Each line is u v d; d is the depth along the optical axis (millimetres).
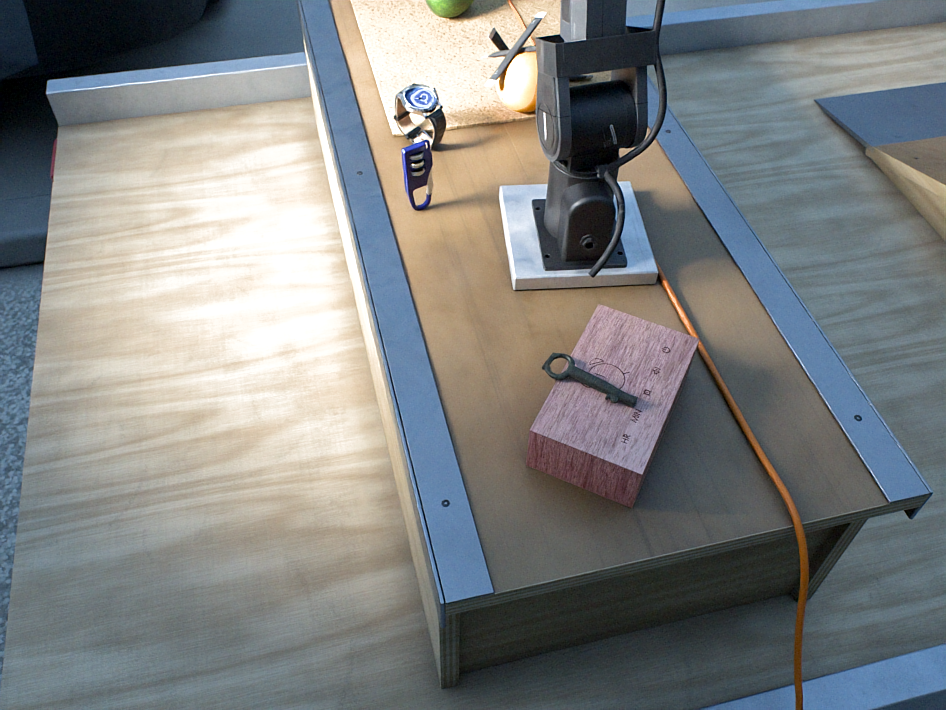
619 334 719
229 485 961
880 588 899
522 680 828
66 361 1072
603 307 739
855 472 692
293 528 929
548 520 658
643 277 817
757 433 715
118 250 1204
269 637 850
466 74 1051
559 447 651
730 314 803
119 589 879
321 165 1339
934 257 1234
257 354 1087
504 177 928
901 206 1307
